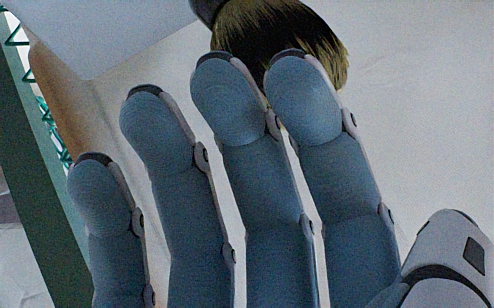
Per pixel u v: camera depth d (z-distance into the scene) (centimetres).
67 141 42.0
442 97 38.5
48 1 26.0
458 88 38.5
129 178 41.9
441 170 37.1
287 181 13.2
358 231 12.0
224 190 39.7
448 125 37.8
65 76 41.3
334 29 41.1
